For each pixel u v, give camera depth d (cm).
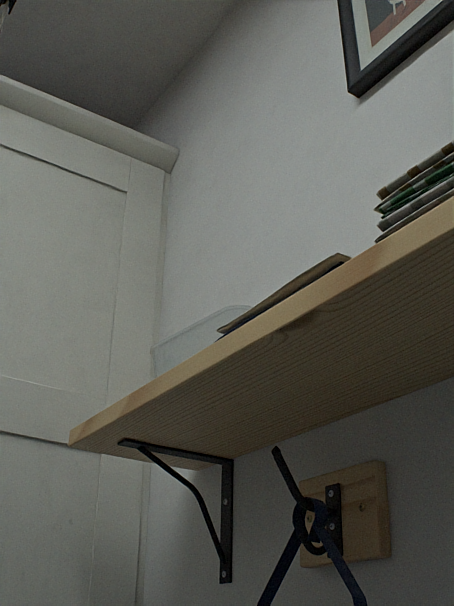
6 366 103.3
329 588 69.8
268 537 80.7
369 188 82.5
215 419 76.2
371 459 70.1
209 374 64.2
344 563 62.4
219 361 61.8
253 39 122.1
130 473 107.6
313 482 74.0
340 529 68.1
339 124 91.6
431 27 78.3
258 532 82.6
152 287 123.8
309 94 100.3
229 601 83.5
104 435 82.9
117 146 131.3
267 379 65.0
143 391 73.5
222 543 87.6
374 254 47.8
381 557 63.9
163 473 106.7
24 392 102.7
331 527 68.9
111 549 101.0
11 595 91.0
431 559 60.2
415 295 49.6
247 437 82.3
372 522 65.1
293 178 97.9
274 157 104.1
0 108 119.4
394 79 83.9
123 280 120.8
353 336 56.1
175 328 116.8
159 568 99.9
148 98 157.1
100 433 82.2
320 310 52.1
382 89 85.5
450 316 52.6
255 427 78.6
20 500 96.8
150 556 103.1
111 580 99.1
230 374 64.1
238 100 120.3
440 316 52.6
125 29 139.1
